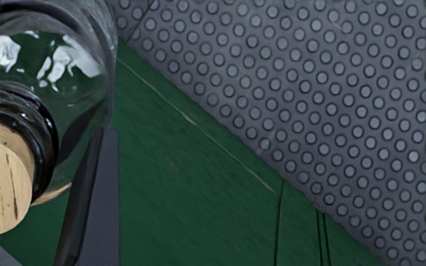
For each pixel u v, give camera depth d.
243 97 1.218
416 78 1.179
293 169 1.227
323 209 1.231
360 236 1.231
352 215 1.227
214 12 1.201
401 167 1.204
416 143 1.195
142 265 0.588
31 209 0.534
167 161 0.864
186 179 0.858
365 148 1.207
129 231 0.625
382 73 1.184
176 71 1.224
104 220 0.120
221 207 0.864
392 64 1.180
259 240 0.862
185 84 1.226
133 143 0.829
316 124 1.210
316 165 1.221
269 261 0.823
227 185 0.961
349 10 1.175
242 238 0.824
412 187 1.207
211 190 0.892
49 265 0.488
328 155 1.216
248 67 1.209
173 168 0.858
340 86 1.196
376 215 1.222
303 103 1.207
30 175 0.110
